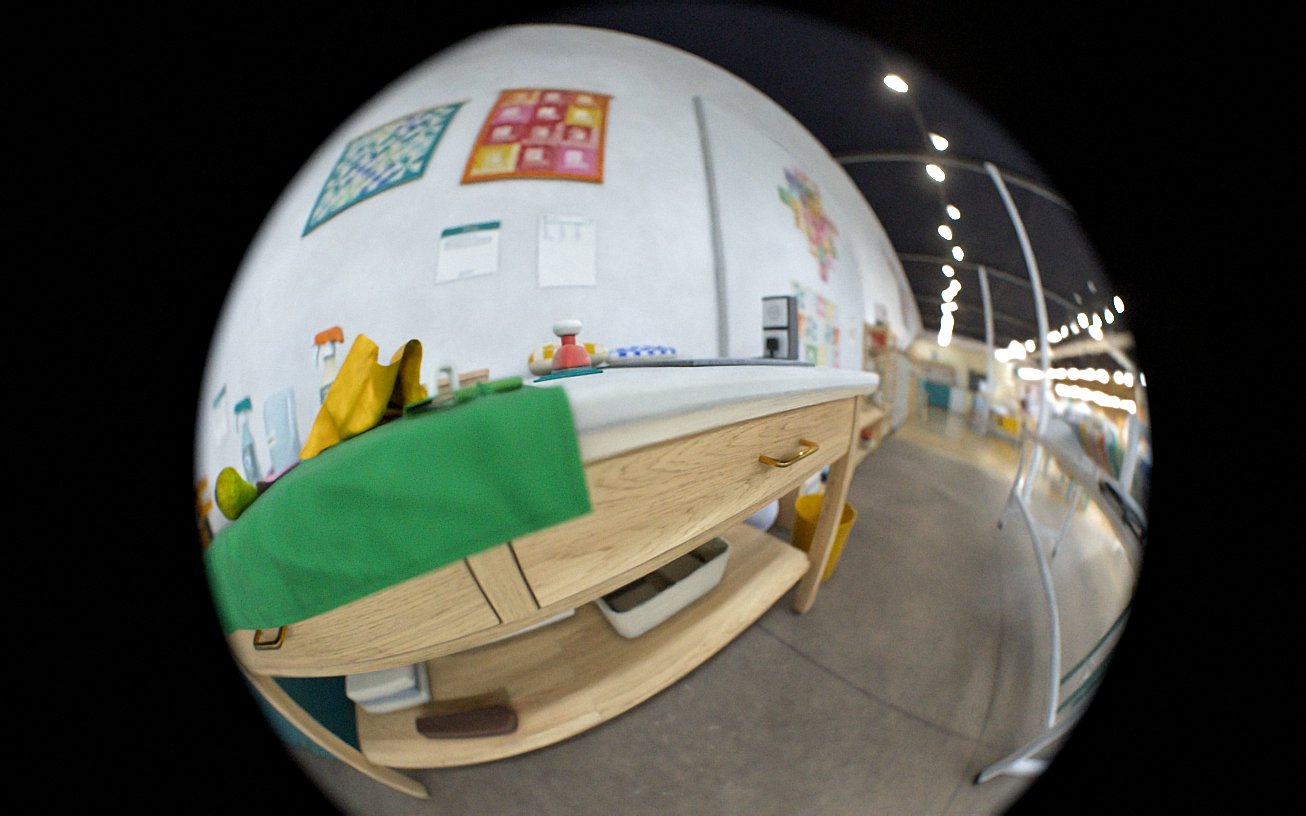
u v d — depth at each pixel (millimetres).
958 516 1264
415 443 103
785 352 713
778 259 1257
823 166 1383
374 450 88
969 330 6811
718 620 672
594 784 361
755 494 398
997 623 442
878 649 675
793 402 321
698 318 1124
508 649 551
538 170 471
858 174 1594
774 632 868
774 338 703
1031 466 1003
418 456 104
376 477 88
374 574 88
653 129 576
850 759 333
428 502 111
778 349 727
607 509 249
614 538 263
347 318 292
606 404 173
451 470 118
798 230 1302
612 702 452
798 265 1387
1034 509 915
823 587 1035
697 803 314
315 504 54
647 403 192
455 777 208
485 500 134
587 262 760
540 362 600
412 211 275
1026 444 711
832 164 1483
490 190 425
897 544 1187
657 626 665
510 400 140
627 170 658
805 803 242
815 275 1539
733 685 689
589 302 827
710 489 330
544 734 348
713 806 299
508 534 148
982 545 925
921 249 2930
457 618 175
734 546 969
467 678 429
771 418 370
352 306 290
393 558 98
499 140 284
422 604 151
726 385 234
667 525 303
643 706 634
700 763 443
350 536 75
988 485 1545
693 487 311
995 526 1014
